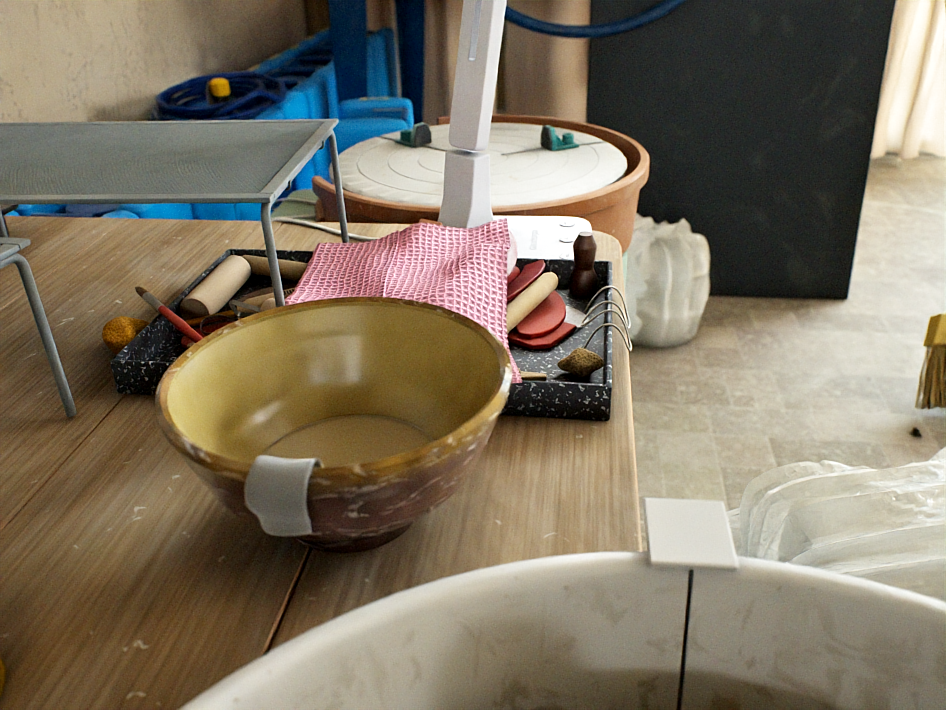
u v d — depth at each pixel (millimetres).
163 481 547
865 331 1734
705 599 402
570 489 530
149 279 834
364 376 559
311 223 950
